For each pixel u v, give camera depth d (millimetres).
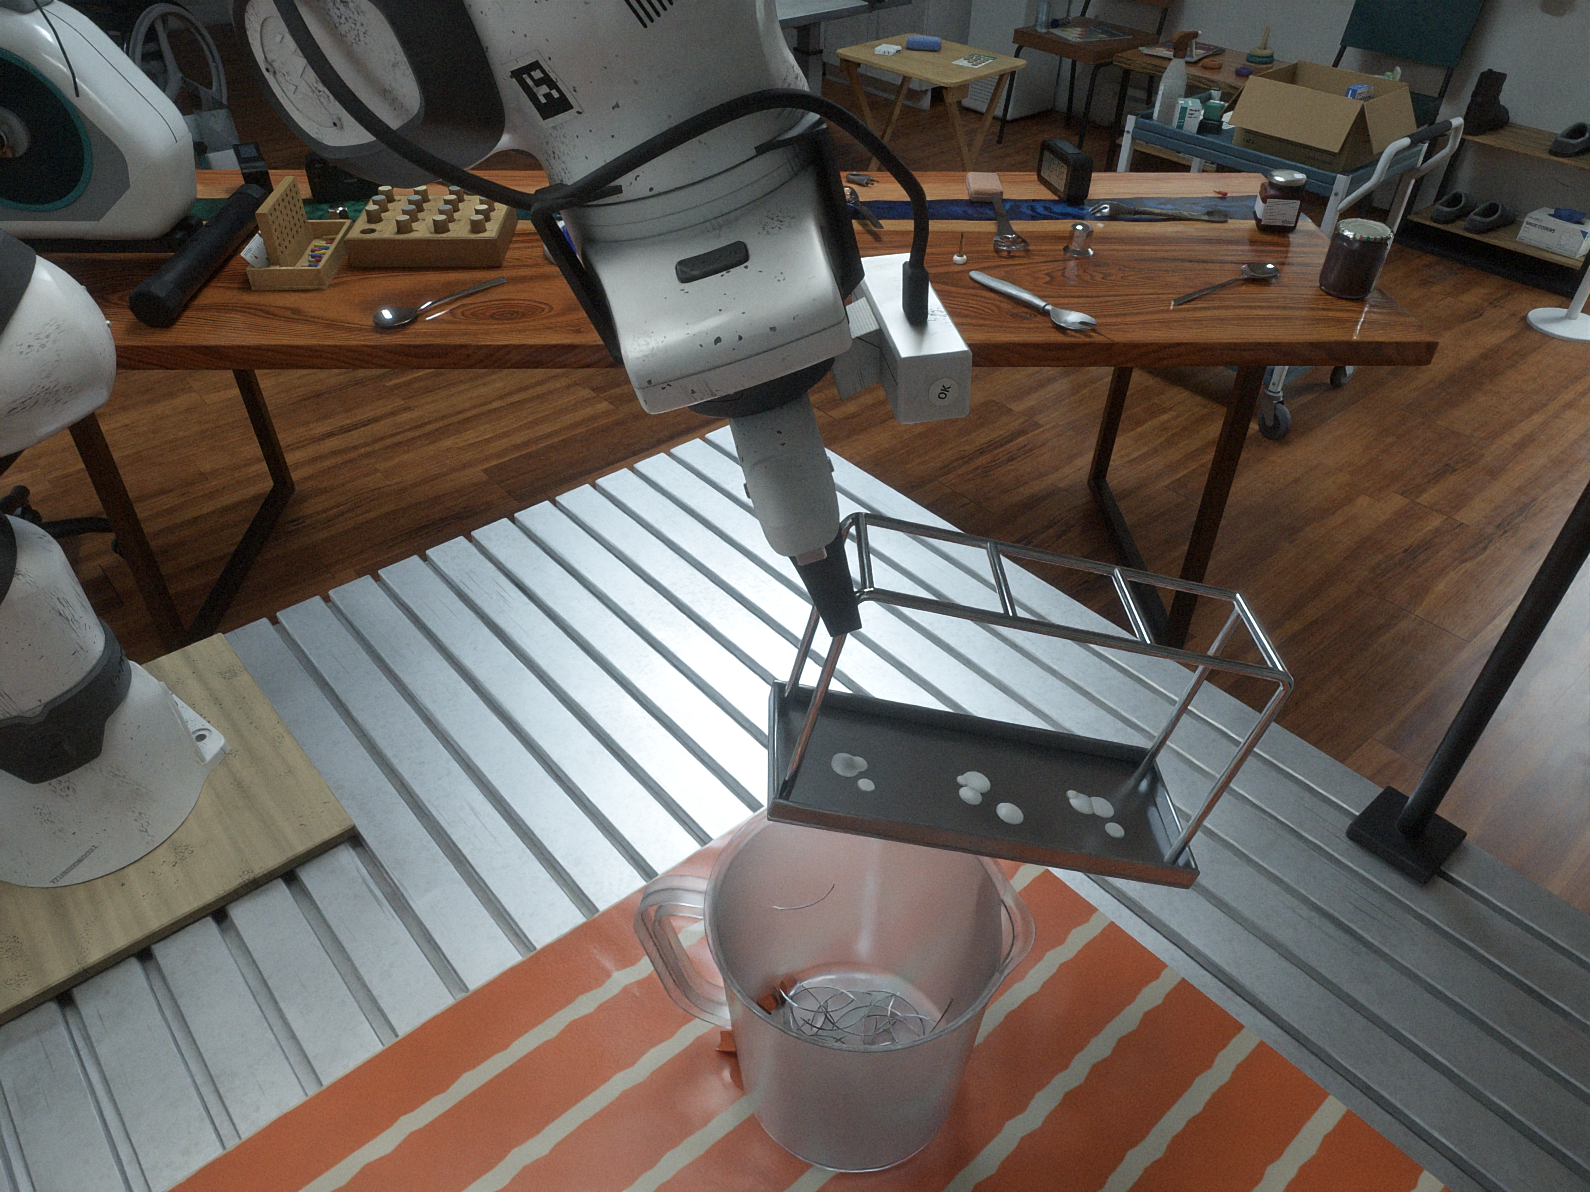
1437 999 709
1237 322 1775
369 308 1770
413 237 1863
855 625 474
